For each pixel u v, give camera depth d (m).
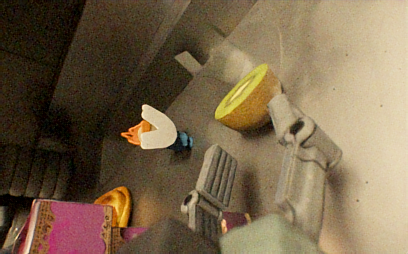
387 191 0.133
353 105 0.160
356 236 0.141
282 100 0.143
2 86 0.589
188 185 0.292
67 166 0.687
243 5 0.432
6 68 0.551
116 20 0.482
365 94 0.155
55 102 0.631
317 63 0.189
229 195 0.162
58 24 0.490
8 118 0.680
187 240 0.068
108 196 0.404
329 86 0.177
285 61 0.216
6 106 0.643
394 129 0.137
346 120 0.162
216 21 0.450
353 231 0.143
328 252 0.151
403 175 0.129
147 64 0.518
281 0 0.237
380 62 0.151
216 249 0.073
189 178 0.294
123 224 0.384
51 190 0.664
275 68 0.223
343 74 0.170
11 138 0.753
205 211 0.146
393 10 0.152
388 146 0.138
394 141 0.136
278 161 0.198
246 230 0.072
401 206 0.127
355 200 0.146
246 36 0.268
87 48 0.522
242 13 0.444
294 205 0.090
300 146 0.107
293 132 0.111
